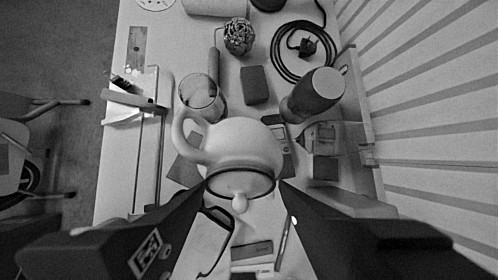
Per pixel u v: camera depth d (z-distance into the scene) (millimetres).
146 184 276
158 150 288
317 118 330
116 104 297
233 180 90
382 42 295
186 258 261
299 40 362
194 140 289
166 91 310
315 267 70
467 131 189
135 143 287
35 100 991
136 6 339
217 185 97
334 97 199
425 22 228
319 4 377
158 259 61
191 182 275
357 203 196
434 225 224
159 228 61
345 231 51
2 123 722
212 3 313
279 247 274
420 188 241
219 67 330
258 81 298
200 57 331
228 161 88
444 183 212
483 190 178
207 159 87
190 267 259
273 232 281
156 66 286
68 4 1181
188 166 280
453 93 201
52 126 1014
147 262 54
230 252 268
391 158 285
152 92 307
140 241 51
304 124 325
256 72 301
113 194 268
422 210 239
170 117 302
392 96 280
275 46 346
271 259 272
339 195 235
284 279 268
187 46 332
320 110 221
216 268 262
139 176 277
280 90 334
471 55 184
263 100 304
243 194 96
